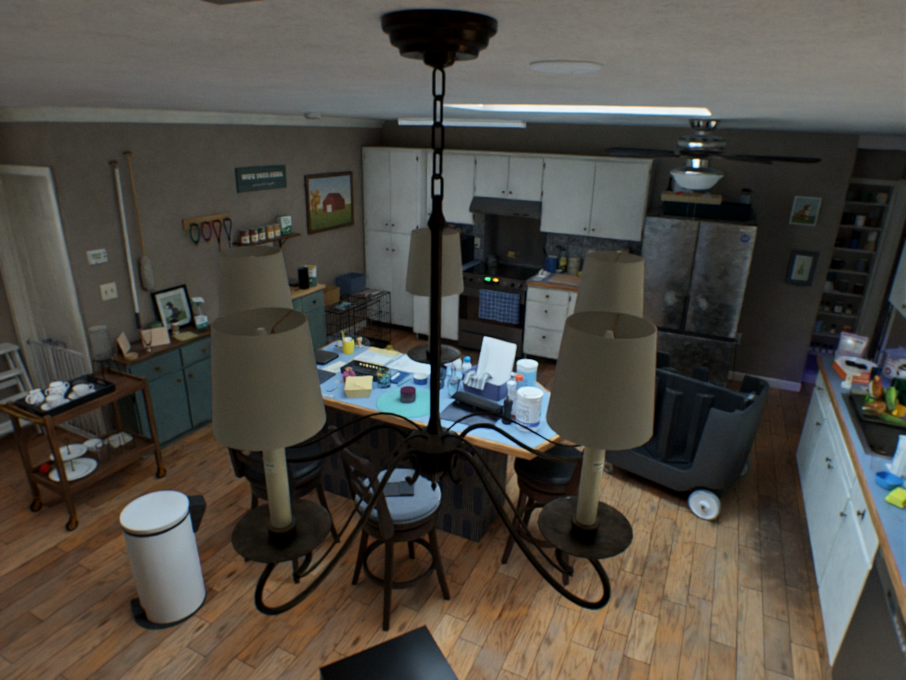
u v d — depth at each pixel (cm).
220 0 51.8
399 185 628.3
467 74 120.1
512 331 602.2
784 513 372.1
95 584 297.0
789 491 396.0
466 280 607.3
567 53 84.6
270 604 289.9
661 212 517.8
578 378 50.9
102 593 291.3
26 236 404.8
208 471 401.3
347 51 89.0
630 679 254.2
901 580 191.1
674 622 285.5
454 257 96.8
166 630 271.5
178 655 258.5
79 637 264.7
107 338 401.0
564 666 260.2
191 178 442.4
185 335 433.0
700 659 264.6
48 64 109.4
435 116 65.5
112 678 245.3
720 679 254.4
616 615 289.4
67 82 154.6
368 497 257.3
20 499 361.9
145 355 394.7
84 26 67.9
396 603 293.6
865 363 365.6
